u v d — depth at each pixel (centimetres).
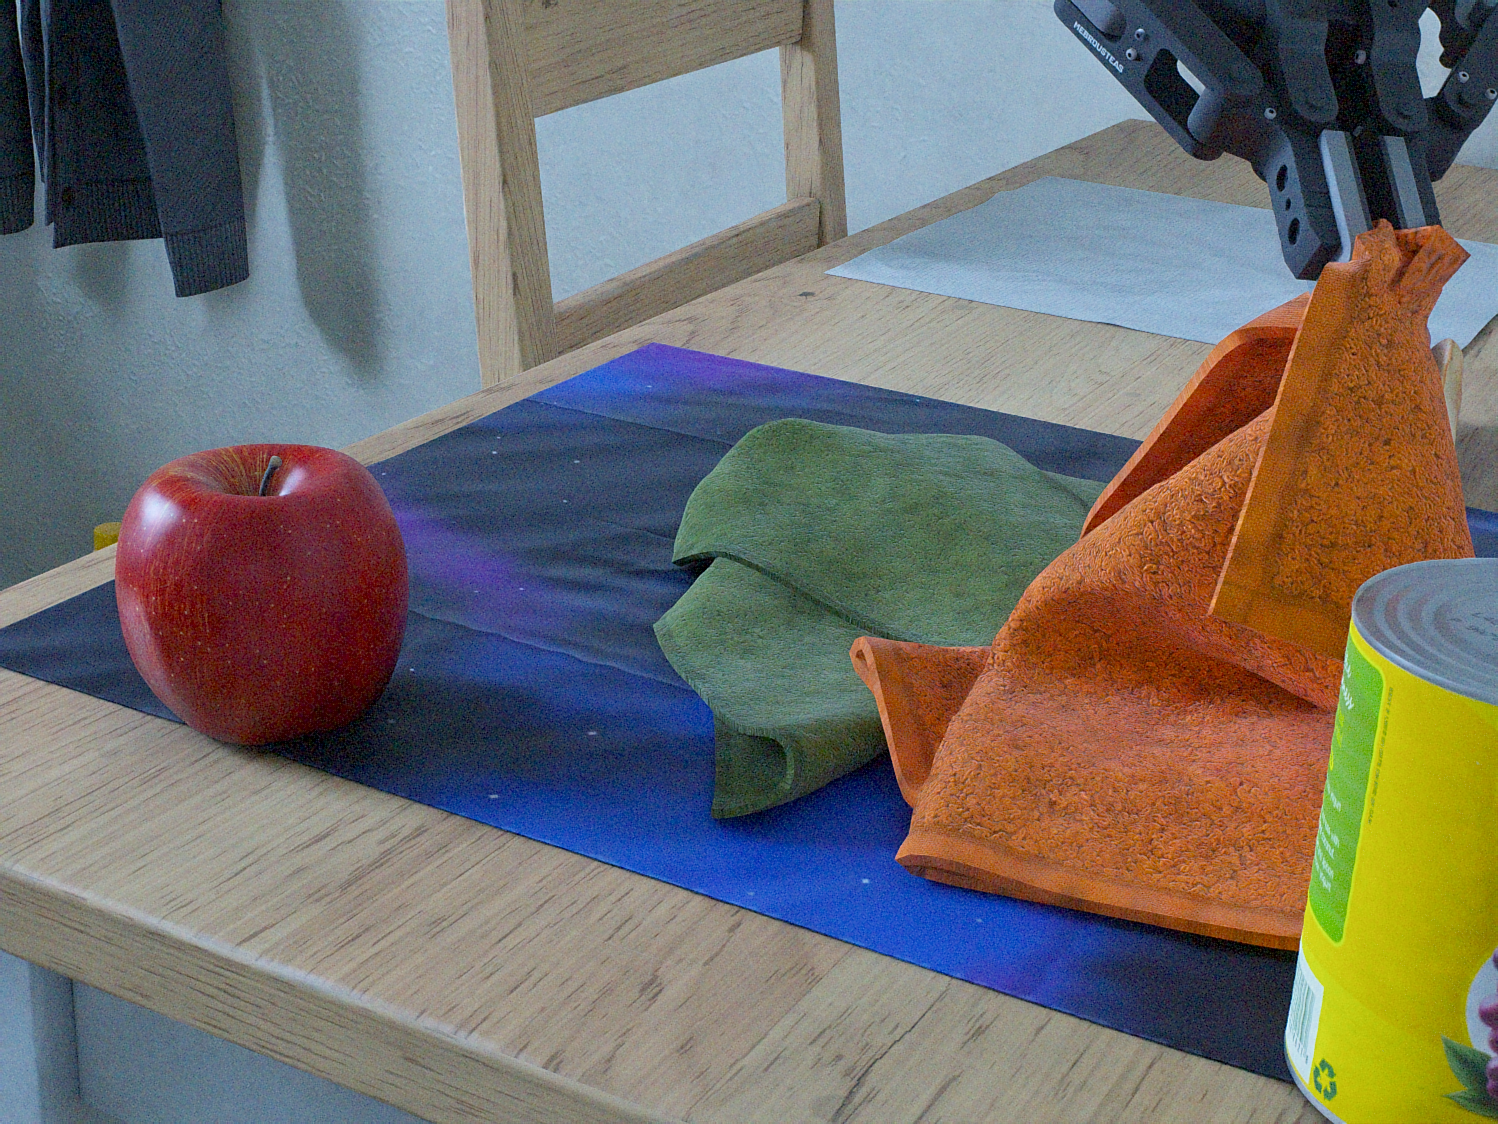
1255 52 55.9
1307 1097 46.6
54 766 58.1
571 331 117.1
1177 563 57.1
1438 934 43.0
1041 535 69.1
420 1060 48.5
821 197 143.1
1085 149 138.3
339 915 52.0
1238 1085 47.3
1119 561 58.2
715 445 83.5
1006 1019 49.2
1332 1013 45.5
